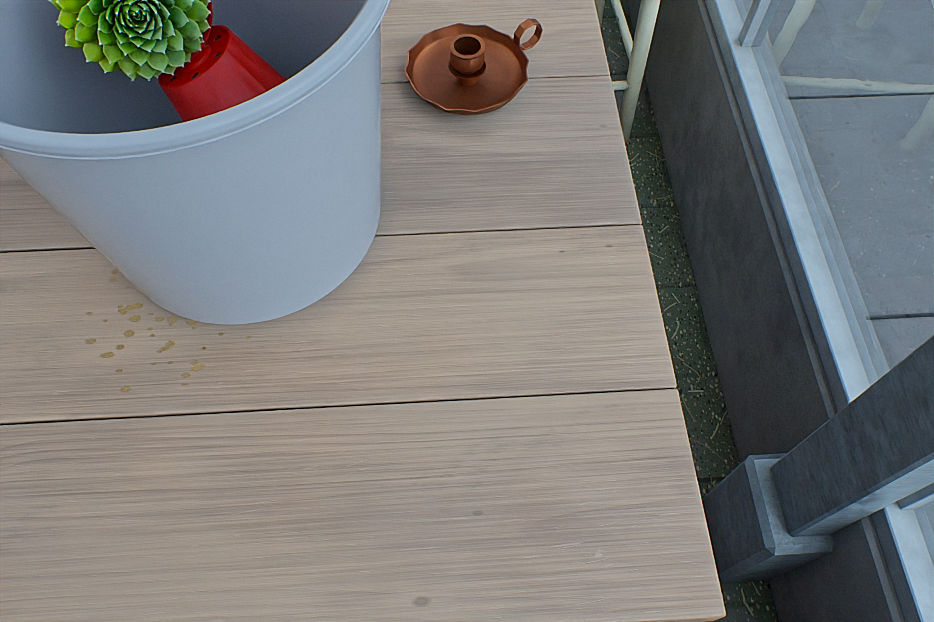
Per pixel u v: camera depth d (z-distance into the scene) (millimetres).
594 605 479
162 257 462
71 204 419
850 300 1072
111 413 537
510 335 573
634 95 1529
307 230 485
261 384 550
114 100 584
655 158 1640
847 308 1025
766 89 1226
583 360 564
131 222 423
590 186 646
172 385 549
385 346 567
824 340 1011
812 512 926
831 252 1070
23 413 536
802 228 1090
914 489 799
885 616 882
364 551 493
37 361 556
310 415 539
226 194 411
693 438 1325
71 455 522
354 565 489
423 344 568
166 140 347
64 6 447
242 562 488
